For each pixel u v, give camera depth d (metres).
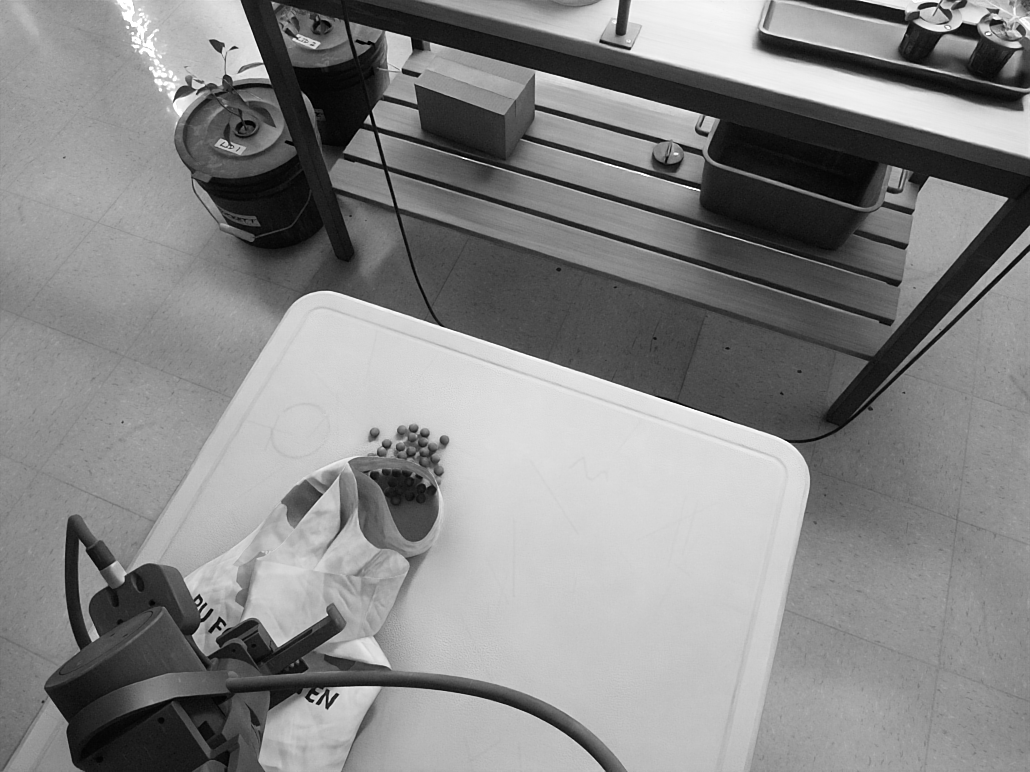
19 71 2.125
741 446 0.759
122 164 1.947
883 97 0.910
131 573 0.424
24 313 1.727
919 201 1.861
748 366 1.642
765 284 1.469
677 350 1.663
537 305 1.723
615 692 0.649
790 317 1.419
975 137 0.877
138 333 1.698
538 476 0.744
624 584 0.693
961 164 0.945
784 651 1.359
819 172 1.587
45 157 1.962
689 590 0.690
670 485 0.738
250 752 0.353
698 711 0.641
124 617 0.416
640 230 1.521
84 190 1.905
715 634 0.671
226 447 0.764
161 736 0.335
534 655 0.664
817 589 1.412
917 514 1.479
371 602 0.614
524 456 0.754
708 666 0.658
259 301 1.736
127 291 1.754
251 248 1.810
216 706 0.369
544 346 1.671
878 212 1.539
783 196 1.408
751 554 0.705
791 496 0.732
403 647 0.668
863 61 0.923
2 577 1.436
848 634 1.372
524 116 1.607
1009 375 1.625
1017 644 1.359
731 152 1.616
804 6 0.987
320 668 0.632
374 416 0.777
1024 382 1.617
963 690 1.324
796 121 0.986
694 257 1.488
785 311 1.425
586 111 1.685
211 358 1.665
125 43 2.176
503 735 0.633
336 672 0.358
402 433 0.760
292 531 0.647
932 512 1.480
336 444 0.763
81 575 1.437
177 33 2.194
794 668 1.345
